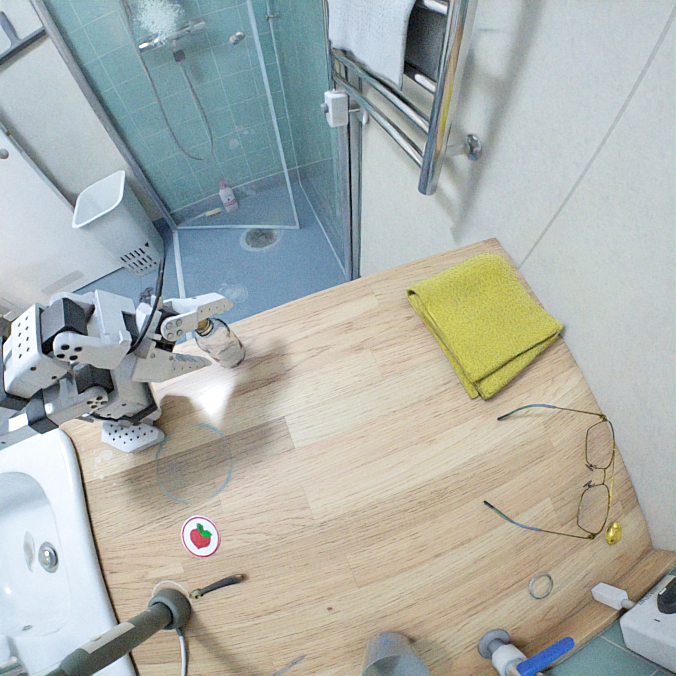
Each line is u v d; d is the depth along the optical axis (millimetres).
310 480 325
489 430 332
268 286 1484
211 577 289
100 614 253
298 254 1544
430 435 335
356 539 300
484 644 241
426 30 272
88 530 300
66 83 753
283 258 1540
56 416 213
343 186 905
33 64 609
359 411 350
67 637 236
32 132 835
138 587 283
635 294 239
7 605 315
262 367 375
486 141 356
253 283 1497
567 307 344
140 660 246
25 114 753
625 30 118
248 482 327
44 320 173
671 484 231
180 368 286
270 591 283
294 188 1733
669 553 223
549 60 203
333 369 369
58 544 393
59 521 295
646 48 113
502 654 208
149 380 254
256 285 1491
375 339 380
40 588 358
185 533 307
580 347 342
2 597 322
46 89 724
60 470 319
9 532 393
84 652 139
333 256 1526
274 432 346
